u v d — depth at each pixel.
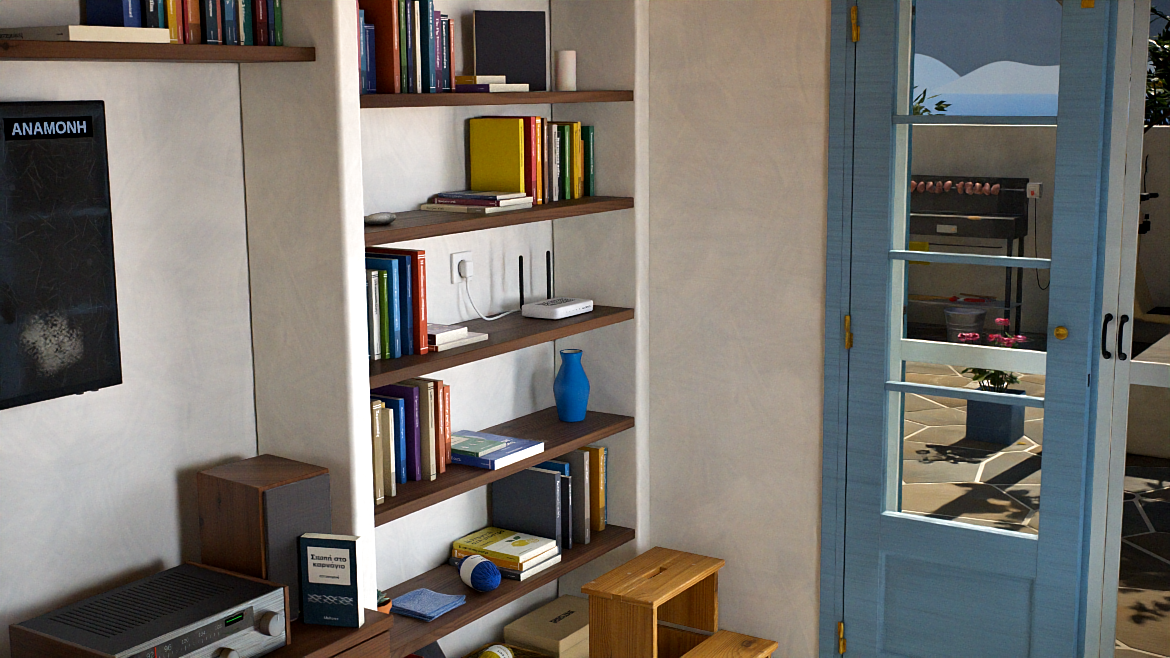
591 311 4.025
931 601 3.766
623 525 4.206
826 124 3.745
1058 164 3.419
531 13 3.771
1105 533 3.768
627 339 4.104
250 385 3.240
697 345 4.059
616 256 4.084
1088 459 3.523
